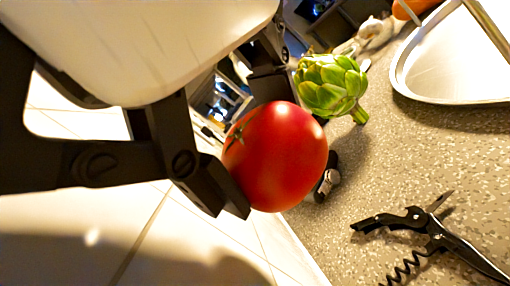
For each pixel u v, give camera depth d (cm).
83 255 6.3
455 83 22.7
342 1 214.0
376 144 27.0
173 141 5.8
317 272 21.3
